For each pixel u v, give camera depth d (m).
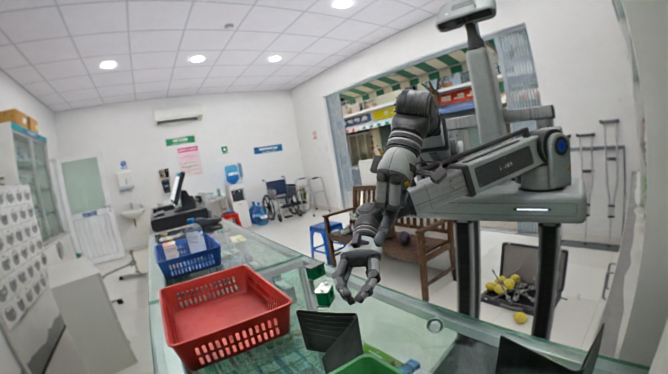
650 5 0.234
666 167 0.273
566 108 2.395
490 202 0.799
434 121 0.542
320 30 3.506
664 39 0.234
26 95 2.717
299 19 3.087
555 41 2.290
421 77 5.556
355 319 0.422
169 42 2.922
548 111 0.834
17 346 1.153
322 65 5.114
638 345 0.315
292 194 6.370
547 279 0.929
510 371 0.300
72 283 1.384
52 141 3.737
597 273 1.856
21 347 1.193
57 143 3.977
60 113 3.971
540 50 2.444
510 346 0.300
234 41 3.365
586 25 1.994
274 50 3.969
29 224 1.849
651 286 0.302
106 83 3.533
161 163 5.148
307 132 6.482
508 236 3.130
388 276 2.723
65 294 1.336
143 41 2.700
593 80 2.105
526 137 0.735
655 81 0.262
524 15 2.453
